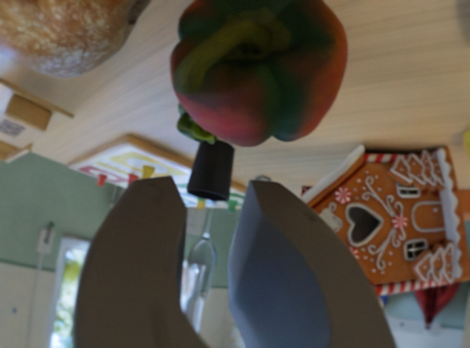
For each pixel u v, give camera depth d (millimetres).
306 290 70
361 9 114
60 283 1611
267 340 94
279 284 85
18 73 222
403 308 1695
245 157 356
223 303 2653
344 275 67
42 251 1396
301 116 106
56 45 92
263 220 88
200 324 2395
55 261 1488
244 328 118
